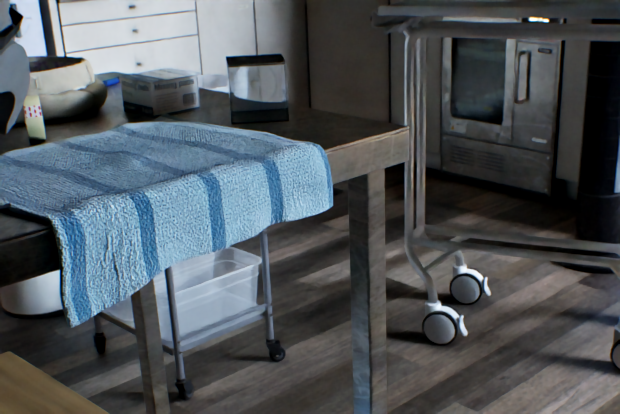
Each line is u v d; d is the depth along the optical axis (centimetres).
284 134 109.0
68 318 81.7
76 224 80.0
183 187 88.1
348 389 230.2
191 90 121.8
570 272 298.8
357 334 123.4
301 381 234.8
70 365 246.7
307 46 410.5
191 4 358.4
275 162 96.0
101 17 332.0
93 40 332.1
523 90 363.5
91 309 83.6
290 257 318.8
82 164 97.0
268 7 386.7
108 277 84.0
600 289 285.1
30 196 86.4
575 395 224.3
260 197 95.4
